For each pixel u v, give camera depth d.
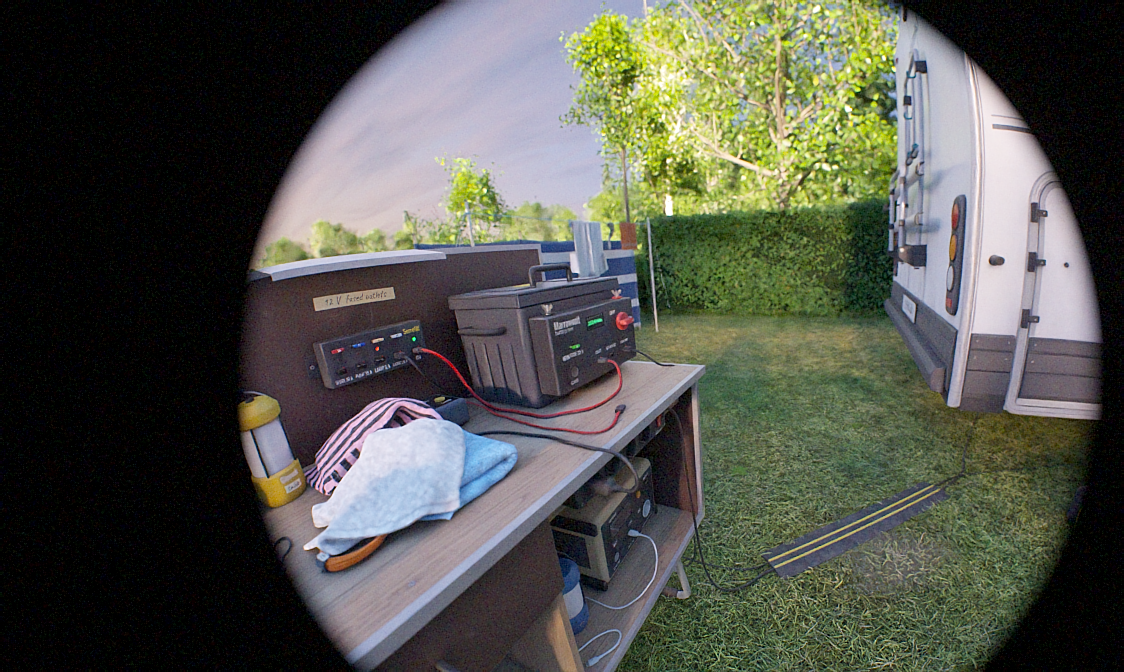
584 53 5.254
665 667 0.923
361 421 0.520
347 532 0.360
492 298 0.702
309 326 0.554
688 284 5.810
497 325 0.723
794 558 1.241
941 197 1.604
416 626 0.299
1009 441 1.768
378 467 0.426
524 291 0.687
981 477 1.545
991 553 1.138
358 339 0.601
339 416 0.609
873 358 3.349
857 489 1.565
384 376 0.683
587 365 0.796
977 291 1.242
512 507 0.449
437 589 0.325
